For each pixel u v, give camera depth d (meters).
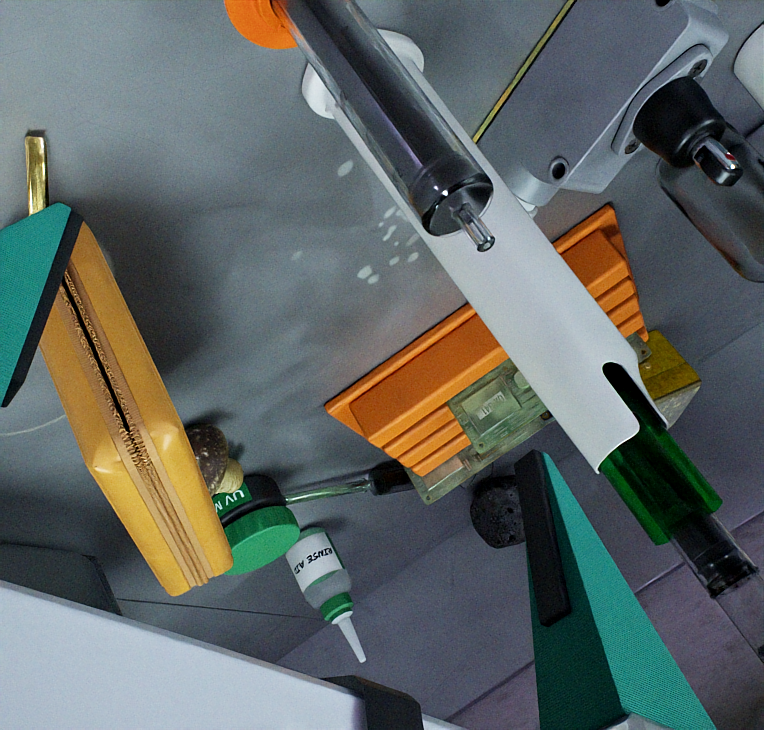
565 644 0.141
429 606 0.725
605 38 0.307
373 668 0.729
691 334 0.636
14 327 0.105
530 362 0.232
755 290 0.628
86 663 0.070
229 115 0.284
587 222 0.438
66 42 0.240
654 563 0.669
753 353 0.686
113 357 0.250
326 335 0.408
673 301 0.574
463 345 0.443
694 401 0.692
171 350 0.362
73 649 0.070
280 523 0.463
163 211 0.301
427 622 0.722
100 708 0.068
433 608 0.724
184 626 0.599
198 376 0.385
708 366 0.695
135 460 0.240
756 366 0.682
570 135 0.317
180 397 0.391
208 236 0.321
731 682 0.661
